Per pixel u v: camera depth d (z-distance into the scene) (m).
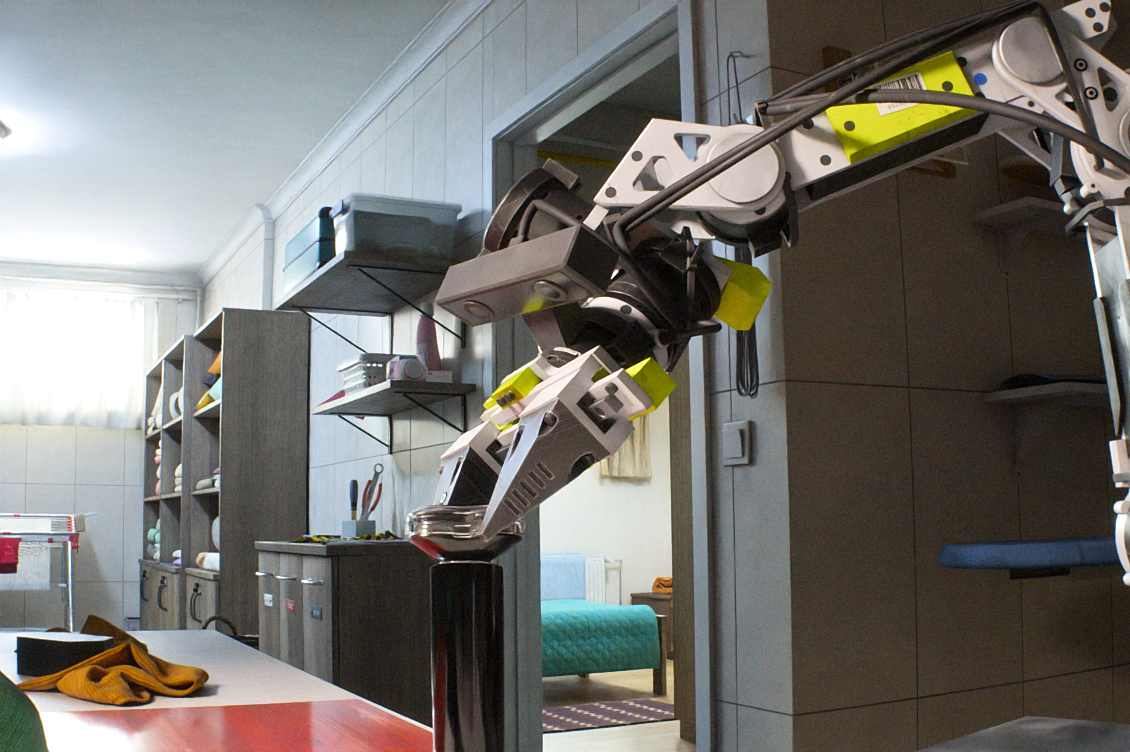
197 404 5.517
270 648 3.712
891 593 2.159
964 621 2.240
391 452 4.031
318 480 4.878
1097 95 0.627
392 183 4.163
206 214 5.936
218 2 3.479
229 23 3.639
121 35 3.677
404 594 3.174
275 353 5.002
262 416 4.946
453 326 3.557
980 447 2.309
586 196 4.371
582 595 8.252
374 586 3.138
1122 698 2.448
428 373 3.344
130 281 7.202
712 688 2.239
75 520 6.248
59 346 6.880
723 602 2.234
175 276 7.310
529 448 0.558
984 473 2.307
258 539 4.878
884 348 2.215
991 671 2.262
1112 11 2.715
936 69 0.645
